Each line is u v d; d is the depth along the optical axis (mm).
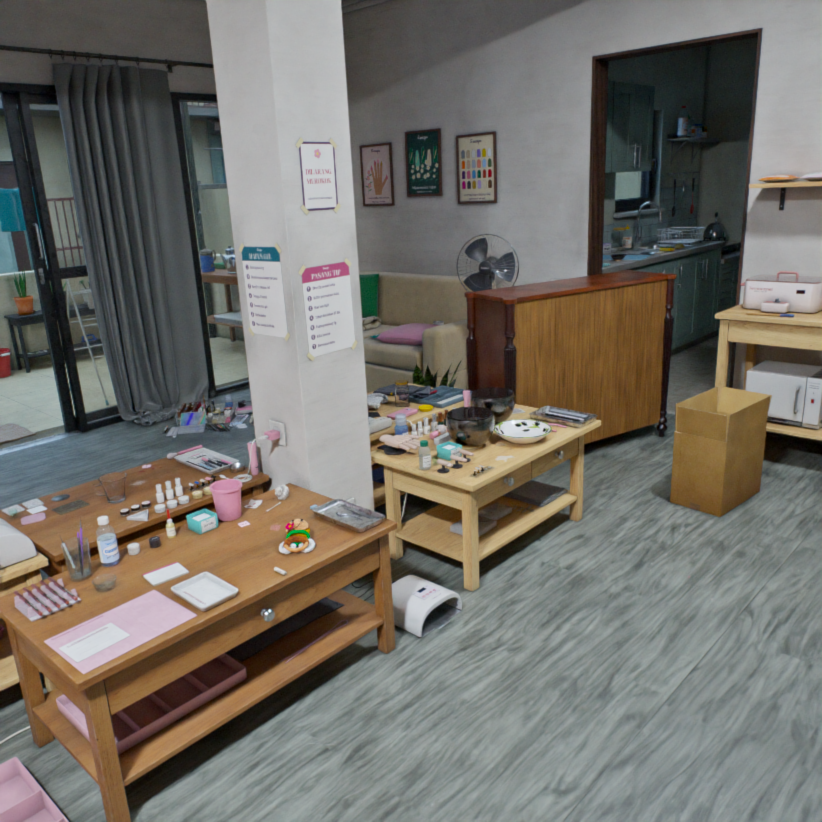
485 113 4897
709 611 2527
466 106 4985
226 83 2357
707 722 2021
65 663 1665
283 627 2327
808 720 2009
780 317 3528
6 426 5016
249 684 2067
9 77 4191
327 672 2310
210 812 1809
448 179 5236
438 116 5162
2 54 4147
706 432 3158
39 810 1833
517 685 2207
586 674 2240
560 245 4757
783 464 3738
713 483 3189
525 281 5006
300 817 1781
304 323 2447
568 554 2956
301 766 1939
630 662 2285
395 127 5450
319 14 2287
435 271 5527
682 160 6778
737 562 2832
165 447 4461
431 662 2333
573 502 3218
